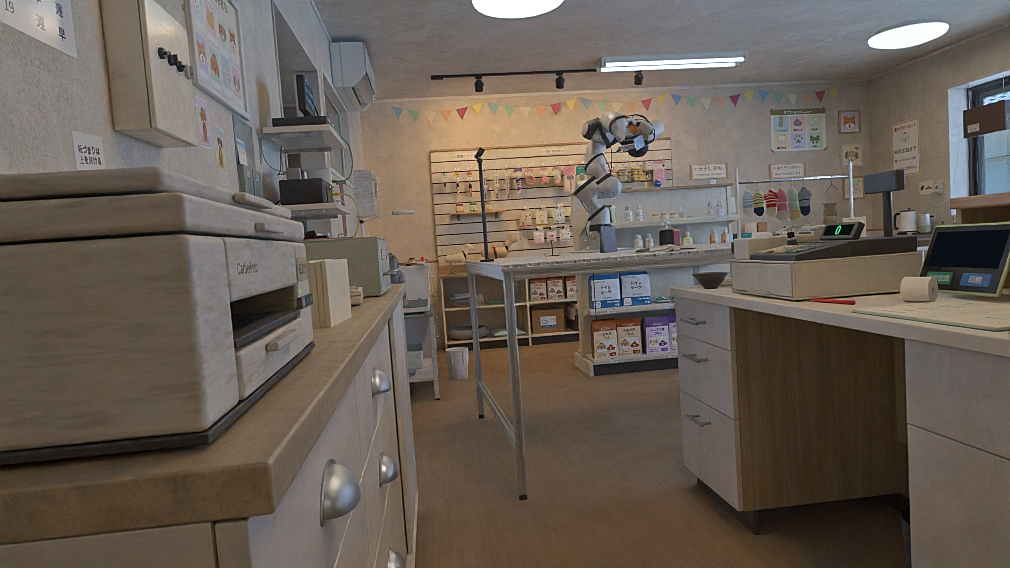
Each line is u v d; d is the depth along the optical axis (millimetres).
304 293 739
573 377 4643
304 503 505
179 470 356
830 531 2057
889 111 6540
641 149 3302
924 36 5006
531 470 2800
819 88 6767
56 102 1030
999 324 1115
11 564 347
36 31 989
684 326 2383
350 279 1672
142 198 374
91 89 1144
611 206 4633
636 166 6434
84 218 370
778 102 6716
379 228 6343
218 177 1812
